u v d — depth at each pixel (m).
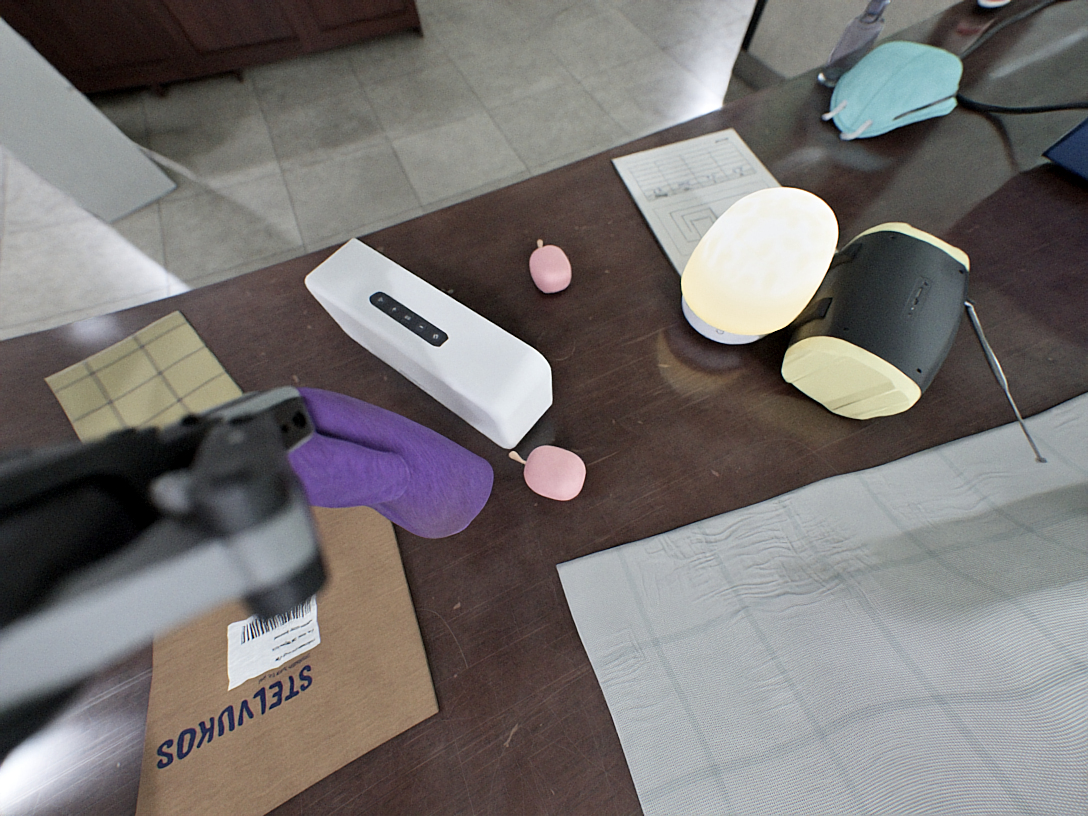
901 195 0.557
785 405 0.430
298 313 0.518
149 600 0.053
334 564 0.374
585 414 0.436
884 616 0.319
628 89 2.279
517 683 0.331
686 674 0.328
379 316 0.369
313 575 0.065
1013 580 0.319
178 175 2.094
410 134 2.193
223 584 0.058
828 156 0.601
